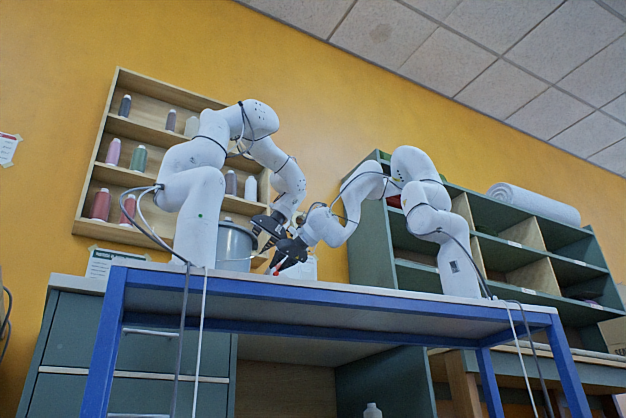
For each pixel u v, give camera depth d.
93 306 1.071
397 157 1.460
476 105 3.715
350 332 1.161
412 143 3.081
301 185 1.516
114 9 2.300
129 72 2.003
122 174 1.781
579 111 3.808
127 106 1.956
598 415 2.719
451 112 3.554
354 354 1.741
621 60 3.334
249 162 2.155
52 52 2.001
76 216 1.590
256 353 1.687
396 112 3.161
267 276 0.868
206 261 0.948
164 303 0.957
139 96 2.111
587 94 3.633
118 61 2.160
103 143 1.905
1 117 1.751
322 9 2.897
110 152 1.813
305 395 1.835
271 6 2.869
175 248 0.963
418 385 1.501
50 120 1.847
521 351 1.653
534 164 3.854
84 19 2.175
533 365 1.681
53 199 1.705
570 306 2.602
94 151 1.740
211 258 0.965
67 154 1.815
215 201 1.032
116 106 2.023
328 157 2.589
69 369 0.988
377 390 1.677
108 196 1.716
